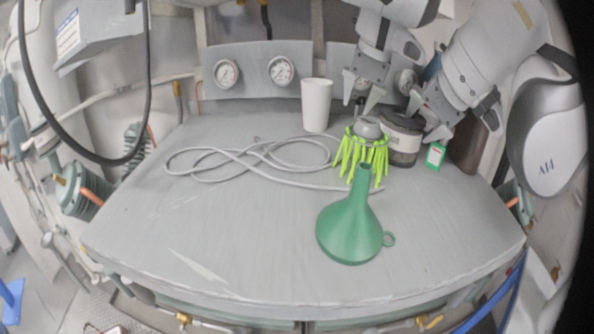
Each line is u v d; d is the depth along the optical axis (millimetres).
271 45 438
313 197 271
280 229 228
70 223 575
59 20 295
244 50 449
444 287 143
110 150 890
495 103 116
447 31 473
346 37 572
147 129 668
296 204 261
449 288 146
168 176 320
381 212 237
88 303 727
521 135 61
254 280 175
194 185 299
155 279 170
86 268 821
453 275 139
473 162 262
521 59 62
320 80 445
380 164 282
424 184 274
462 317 449
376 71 300
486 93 127
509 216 165
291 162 345
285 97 539
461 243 168
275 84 449
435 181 277
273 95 496
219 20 582
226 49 450
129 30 347
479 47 109
